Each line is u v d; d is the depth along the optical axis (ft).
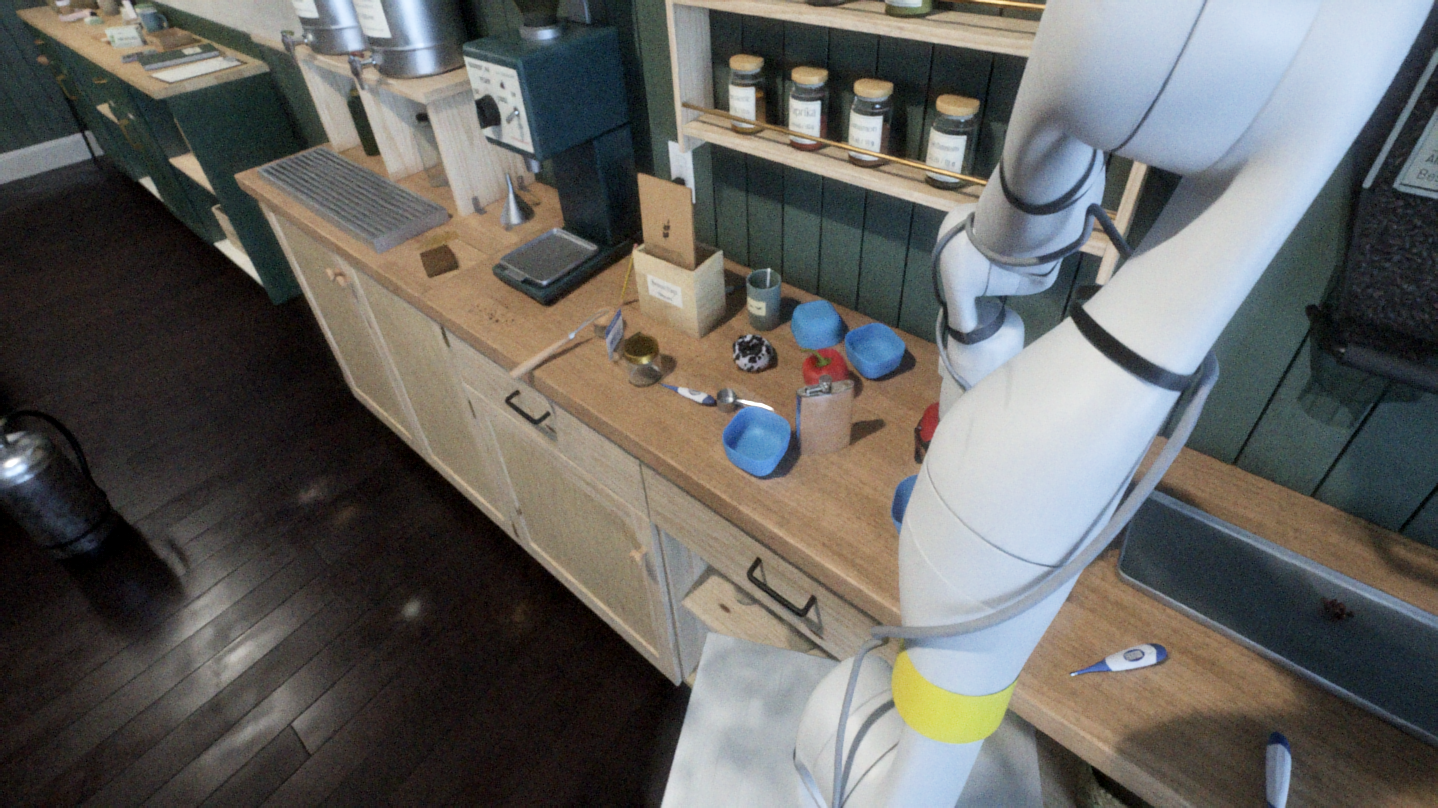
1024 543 0.913
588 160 4.335
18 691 5.605
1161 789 2.097
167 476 7.473
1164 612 2.541
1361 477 2.764
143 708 5.462
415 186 5.869
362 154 6.507
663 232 3.807
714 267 3.895
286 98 9.246
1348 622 2.477
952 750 1.148
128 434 8.029
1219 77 0.638
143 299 10.428
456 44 5.096
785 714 2.465
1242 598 2.565
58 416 8.324
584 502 4.596
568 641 5.803
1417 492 2.660
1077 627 2.505
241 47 9.395
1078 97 0.719
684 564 4.469
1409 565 2.665
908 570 1.087
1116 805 2.925
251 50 9.188
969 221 1.556
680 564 4.418
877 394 3.556
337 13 5.449
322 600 6.190
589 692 5.453
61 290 10.719
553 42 3.776
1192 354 0.769
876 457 3.204
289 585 6.326
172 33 10.295
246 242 9.574
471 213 5.414
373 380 6.979
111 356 9.278
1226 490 2.986
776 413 3.465
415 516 6.925
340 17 5.470
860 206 3.752
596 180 4.382
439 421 6.051
